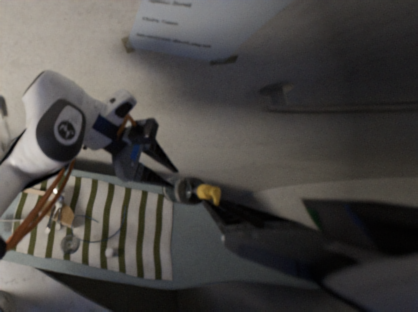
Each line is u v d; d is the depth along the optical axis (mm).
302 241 366
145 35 504
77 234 898
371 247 311
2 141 1106
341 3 441
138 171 516
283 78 546
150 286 827
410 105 532
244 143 776
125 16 478
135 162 513
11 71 684
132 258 863
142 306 1545
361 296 275
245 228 392
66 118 413
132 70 601
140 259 861
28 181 494
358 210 310
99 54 577
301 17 449
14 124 948
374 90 576
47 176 487
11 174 478
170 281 830
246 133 728
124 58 573
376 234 309
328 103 604
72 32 536
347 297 279
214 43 486
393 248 308
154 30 489
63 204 916
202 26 459
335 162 804
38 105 430
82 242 887
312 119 650
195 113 695
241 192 1124
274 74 538
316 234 381
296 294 971
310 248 356
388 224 310
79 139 412
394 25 477
